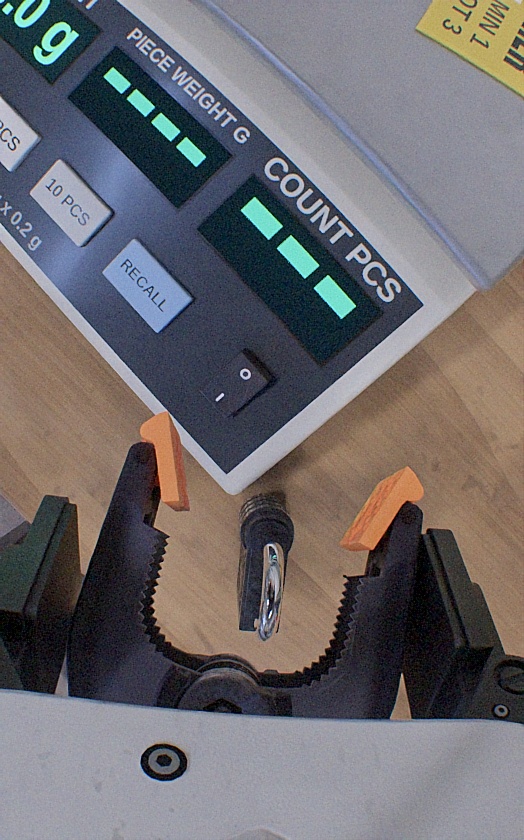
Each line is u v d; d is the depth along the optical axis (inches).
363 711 5.38
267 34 8.19
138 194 9.87
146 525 5.67
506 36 8.17
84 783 2.75
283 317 9.89
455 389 12.22
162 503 12.21
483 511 12.35
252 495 12.24
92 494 12.17
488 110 8.31
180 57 9.15
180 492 5.77
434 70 8.26
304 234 9.50
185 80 9.24
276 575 8.76
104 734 3.04
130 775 2.83
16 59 9.64
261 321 10.00
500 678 4.31
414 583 5.60
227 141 9.38
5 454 12.10
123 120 9.58
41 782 2.72
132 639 5.46
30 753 2.87
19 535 30.04
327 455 12.23
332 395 10.09
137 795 2.73
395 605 5.60
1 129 9.88
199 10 9.06
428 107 8.29
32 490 12.14
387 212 9.29
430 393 12.21
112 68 9.38
